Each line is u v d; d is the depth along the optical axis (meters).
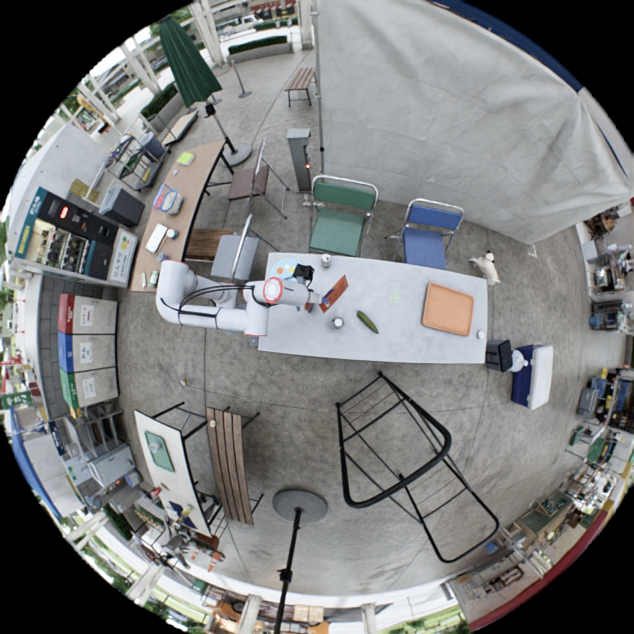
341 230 1.394
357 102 0.733
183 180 1.170
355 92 0.658
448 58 0.267
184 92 0.676
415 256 1.383
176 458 1.053
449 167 1.155
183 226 1.144
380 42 0.289
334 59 0.449
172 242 1.138
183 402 1.747
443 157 1.075
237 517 1.287
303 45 2.070
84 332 1.202
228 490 1.309
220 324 0.605
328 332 1.102
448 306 1.103
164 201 1.056
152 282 1.067
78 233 0.825
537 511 1.359
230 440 1.341
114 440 1.445
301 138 1.141
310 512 1.610
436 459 0.516
